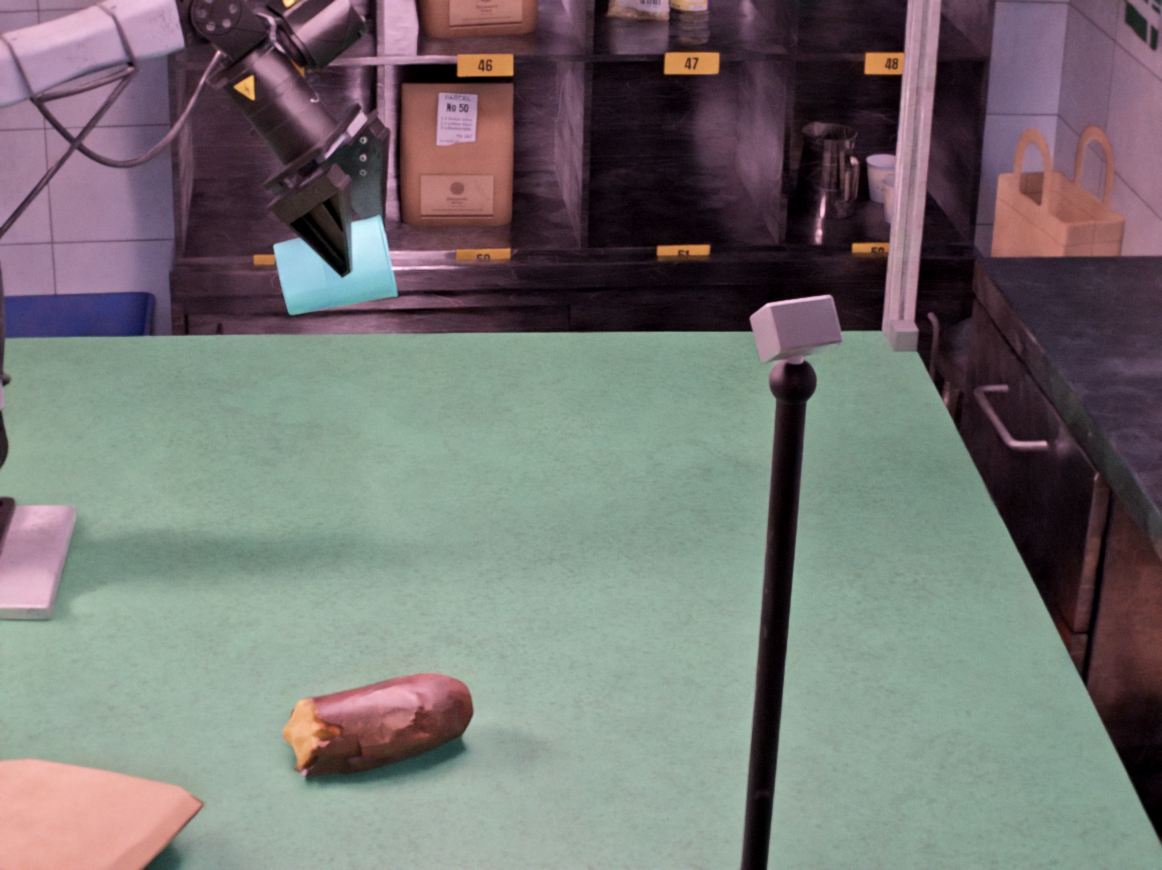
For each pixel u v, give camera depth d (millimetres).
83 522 2077
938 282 3426
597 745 1763
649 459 2223
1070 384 2199
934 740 1776
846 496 2159
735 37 3320
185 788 1694
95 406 2306
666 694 1833
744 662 1881
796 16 3227
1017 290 2420
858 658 1889
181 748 1743
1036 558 2314
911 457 2238
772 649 1328
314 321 3371
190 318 3346
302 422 2282
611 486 2168
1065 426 2216
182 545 2042
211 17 1855
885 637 1921
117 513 2095
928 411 2338
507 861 1622
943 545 2073
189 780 1704
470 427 2280
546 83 3601
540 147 3648
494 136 3380
